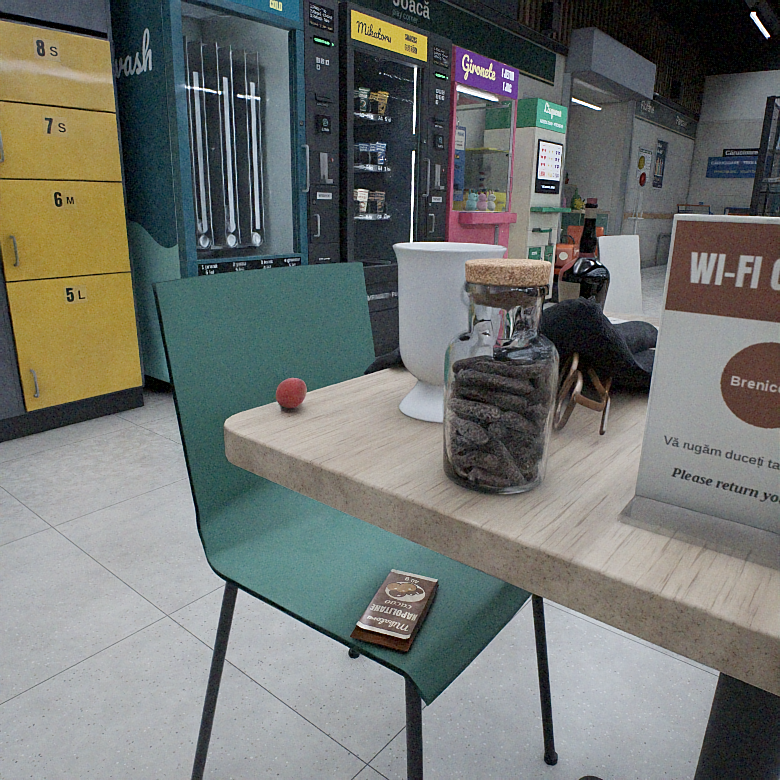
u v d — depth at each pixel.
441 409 0.445
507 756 1.024
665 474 0.314
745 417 0.285
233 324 0.826
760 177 7.505
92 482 2.006
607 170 8.372
